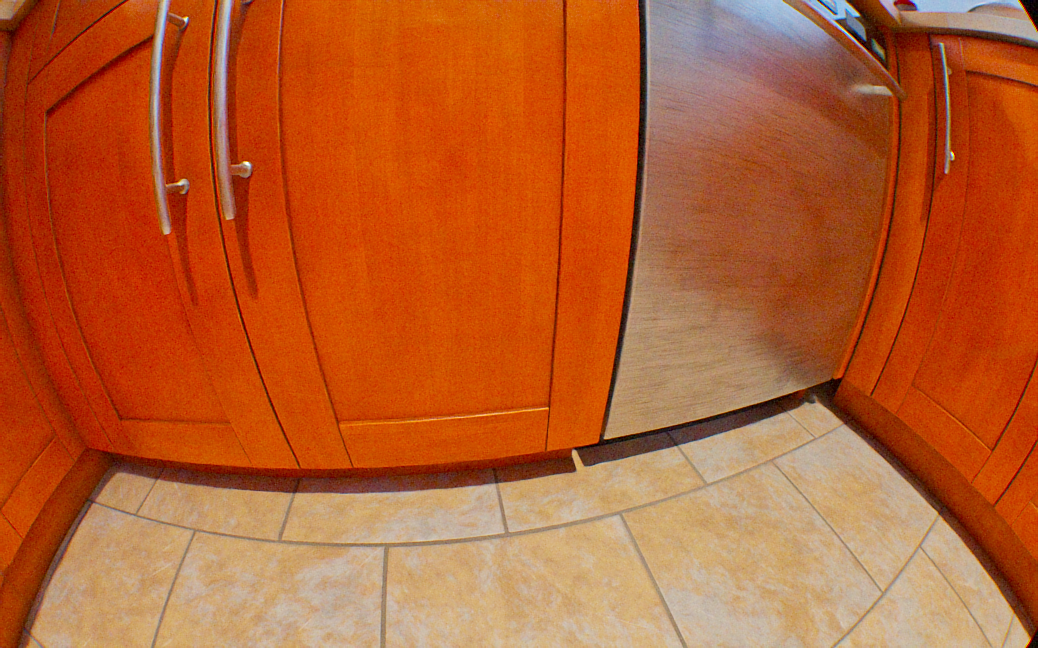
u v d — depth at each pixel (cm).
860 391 53.9
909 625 13.1
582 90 25.3
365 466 38.9
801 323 44.1
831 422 56.6
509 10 21.6
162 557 27.7
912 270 35.3
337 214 27.0
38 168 12.1
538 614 31.7
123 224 21.1
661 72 25.9
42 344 20.6
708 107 27.9
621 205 30.5
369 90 23.0
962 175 19.6
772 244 36.5
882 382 43.5
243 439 34.2
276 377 31.7
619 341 39.4
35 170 11.9
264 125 21.6
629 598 32.7
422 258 30.2
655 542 39.7
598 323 35.6
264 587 30.0
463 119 25.6
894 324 40.7
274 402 32.8
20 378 16.0
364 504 45.6
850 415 56.3
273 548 35.8
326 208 26.6
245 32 17.1
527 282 33.0
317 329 31.1
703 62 25.6
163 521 33.4
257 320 28.7
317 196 26.0
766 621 25.2
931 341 32.1
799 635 21.6
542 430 40.9
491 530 43.0
